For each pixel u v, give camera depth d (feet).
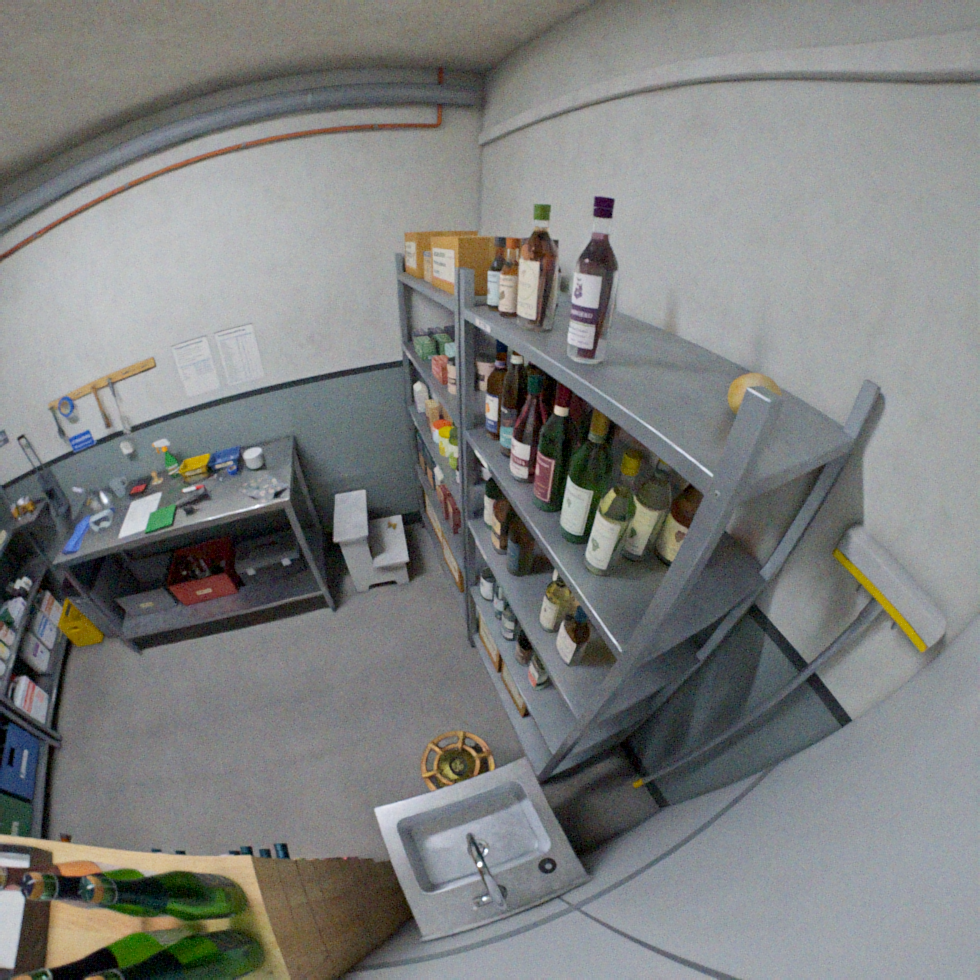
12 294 2.101
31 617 3.973
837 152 0.940
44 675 3.756
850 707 1.689
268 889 1.135
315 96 2.904
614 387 1.672
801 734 2.099
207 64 1.553
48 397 3.511
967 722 0.440
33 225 1.771
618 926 1.048
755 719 2.593
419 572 7.810
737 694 2.802
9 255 1.711
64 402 3.756
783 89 0.940
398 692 5.752
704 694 3.229
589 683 2.949
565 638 2.928
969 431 0.867
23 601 3.627
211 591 5.883
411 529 8.798
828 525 1.874
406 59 2.947
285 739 4.860
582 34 1.885
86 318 3.348
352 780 4.522
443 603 7.230
